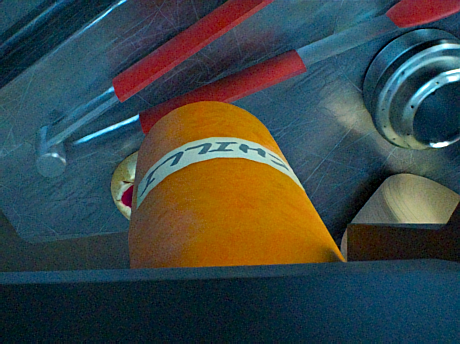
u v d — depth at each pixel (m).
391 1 0.350
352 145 0.409
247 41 0.344
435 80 0.338
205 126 0.232
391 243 0.122
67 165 0.366
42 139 0.336
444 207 0.402
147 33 0.328
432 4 0.332
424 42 0.346
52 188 0.374
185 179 0.186
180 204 0.171
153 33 0.328
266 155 0.209
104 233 0.141
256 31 0.342
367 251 0.138
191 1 0.322
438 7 0.330
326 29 0.351
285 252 0.144
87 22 0.318
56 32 0.333
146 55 0.335
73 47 0.322
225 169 0.187
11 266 0.094
